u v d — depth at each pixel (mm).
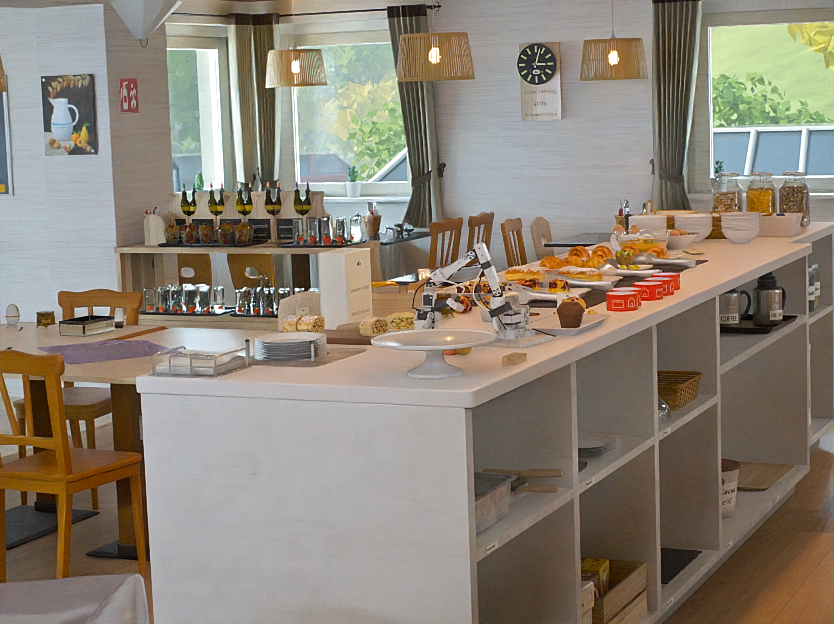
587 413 5317
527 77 11789
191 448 4231
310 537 4124
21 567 6515
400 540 4025
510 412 4635
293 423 4103
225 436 4186
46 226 9653
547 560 4645
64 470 5930
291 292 12695
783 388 7216
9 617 3534
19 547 6813
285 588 4170
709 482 5936
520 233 11212
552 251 11600
